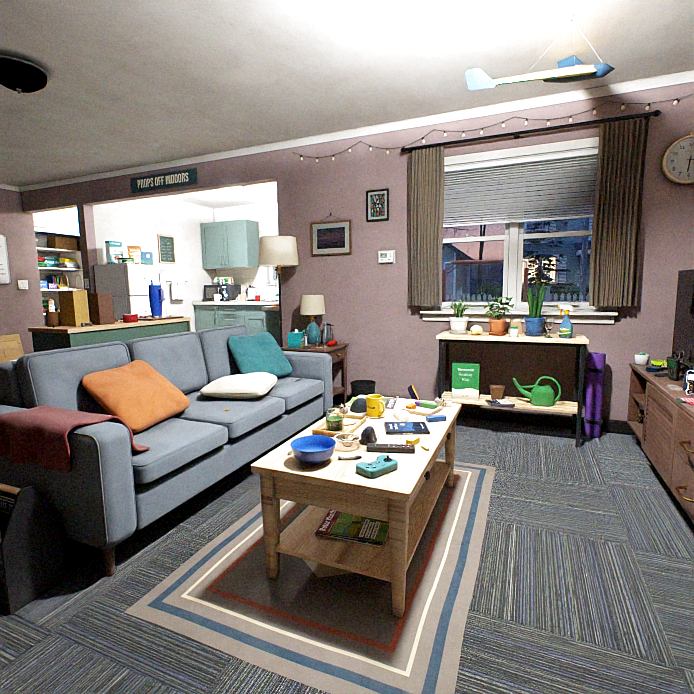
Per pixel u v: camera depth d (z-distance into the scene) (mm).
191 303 6728
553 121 3061
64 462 1538
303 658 1267
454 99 3058
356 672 1218
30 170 4687
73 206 5199
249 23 2149
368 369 3866
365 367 3875
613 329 3073
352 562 1504
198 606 1481
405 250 3599
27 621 1427
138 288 5083
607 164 2903
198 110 3183
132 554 1781
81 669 1243
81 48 2349
